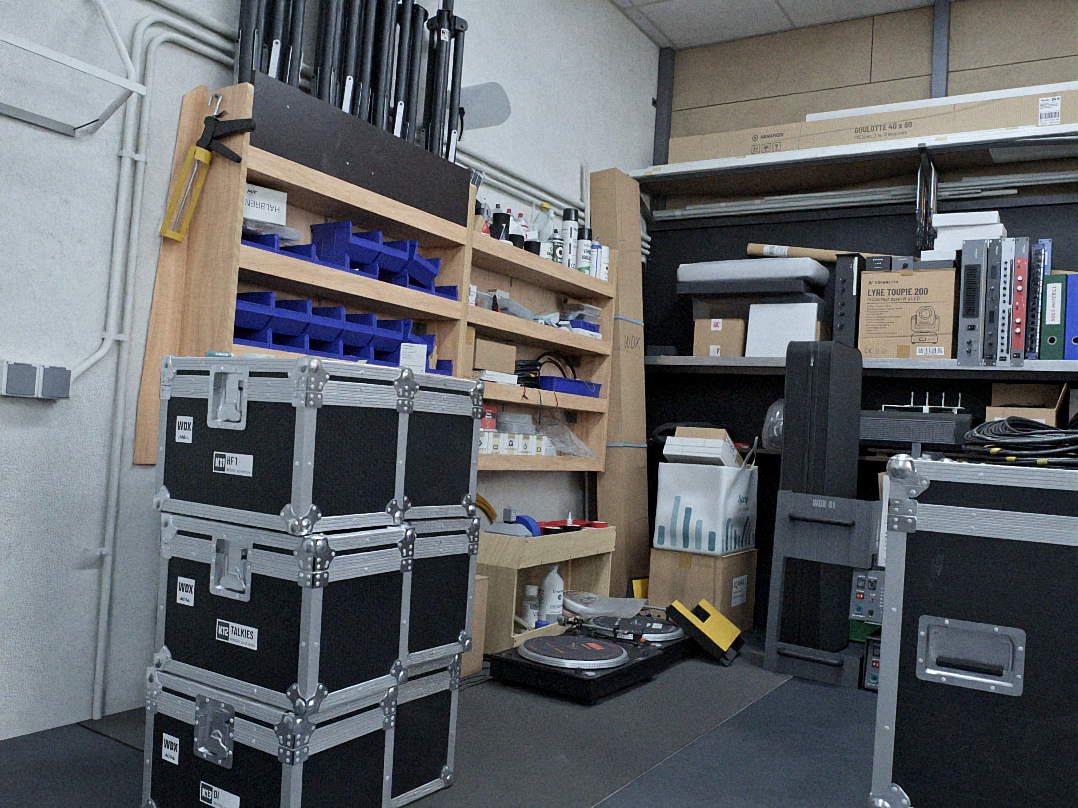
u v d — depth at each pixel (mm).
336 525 1446
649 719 2368
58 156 1966
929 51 3874
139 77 2123
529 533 2982
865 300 3599
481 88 2949
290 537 1400
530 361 3361
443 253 2962
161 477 1575
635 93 4317
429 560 1720
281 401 1413
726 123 4362
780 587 3089
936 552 1481
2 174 1865
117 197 2090
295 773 1381
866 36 4024
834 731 2376
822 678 2881
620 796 1849
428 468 1702
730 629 3165
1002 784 1405
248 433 1455
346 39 2525
